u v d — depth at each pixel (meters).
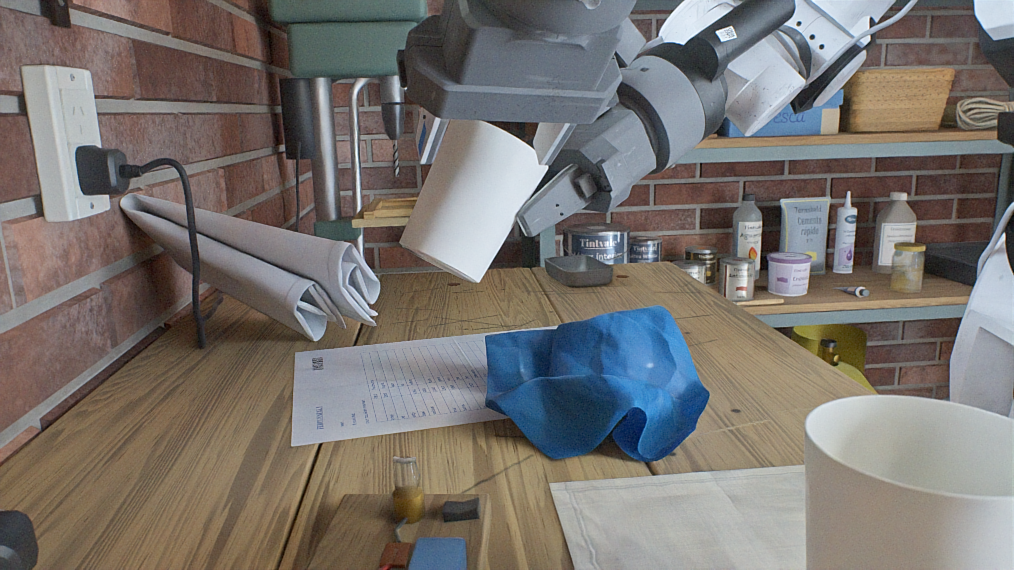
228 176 1.052
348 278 0.697
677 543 0.374
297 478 0.455
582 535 0.384
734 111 0.635
